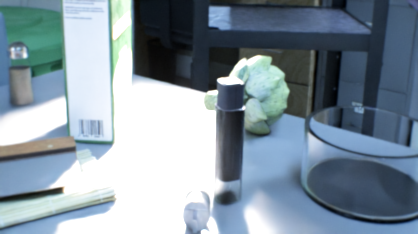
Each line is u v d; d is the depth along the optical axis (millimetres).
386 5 1741
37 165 592
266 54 2692
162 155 680
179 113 824
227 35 1764
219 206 567
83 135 703
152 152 688
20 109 818
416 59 2309
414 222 549
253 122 723
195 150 698
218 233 519
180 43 2945
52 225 523
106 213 547
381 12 1747
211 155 685
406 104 2376
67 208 543
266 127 734
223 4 2284
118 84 709
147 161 663
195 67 1789
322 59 2568
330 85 2404
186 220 516
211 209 561
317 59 2626
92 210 551
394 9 2317
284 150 707
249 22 1943
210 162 666
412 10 2274
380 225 542
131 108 838
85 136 703
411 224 545
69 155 615
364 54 2438
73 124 699
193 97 897
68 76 681
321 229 531
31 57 1251
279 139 741
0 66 1037
